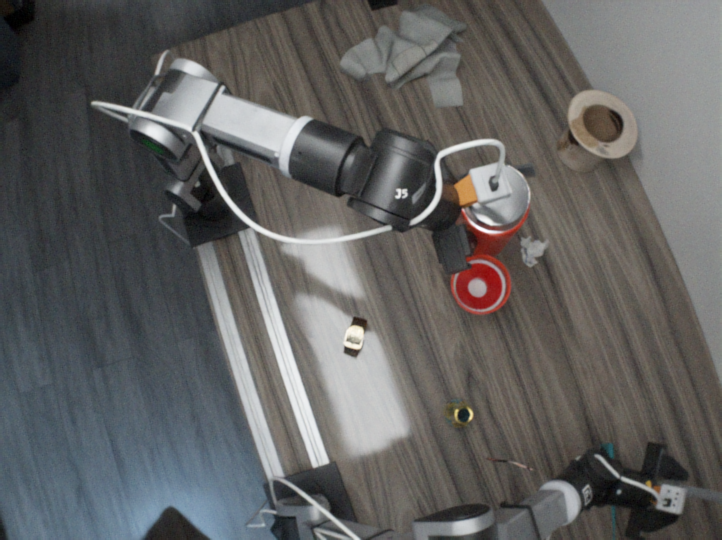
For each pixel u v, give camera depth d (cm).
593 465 61.3
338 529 57.0
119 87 199.4
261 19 103.0
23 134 195.4
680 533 80.8
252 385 84.1
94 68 201.8
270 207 93.8
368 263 91.6
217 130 45.2
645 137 88.7
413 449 84.9
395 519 82.3
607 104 85.7
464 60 100.7
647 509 66.4
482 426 85.7
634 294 90.5
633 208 94.1
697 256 84.7
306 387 87.1
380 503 82.9
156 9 208.2
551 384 87.1
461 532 45.8
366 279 91.0
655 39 75.2
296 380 84.3
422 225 49.5
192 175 72.0
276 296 89.9
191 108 45.9
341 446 85.0
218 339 177.4
